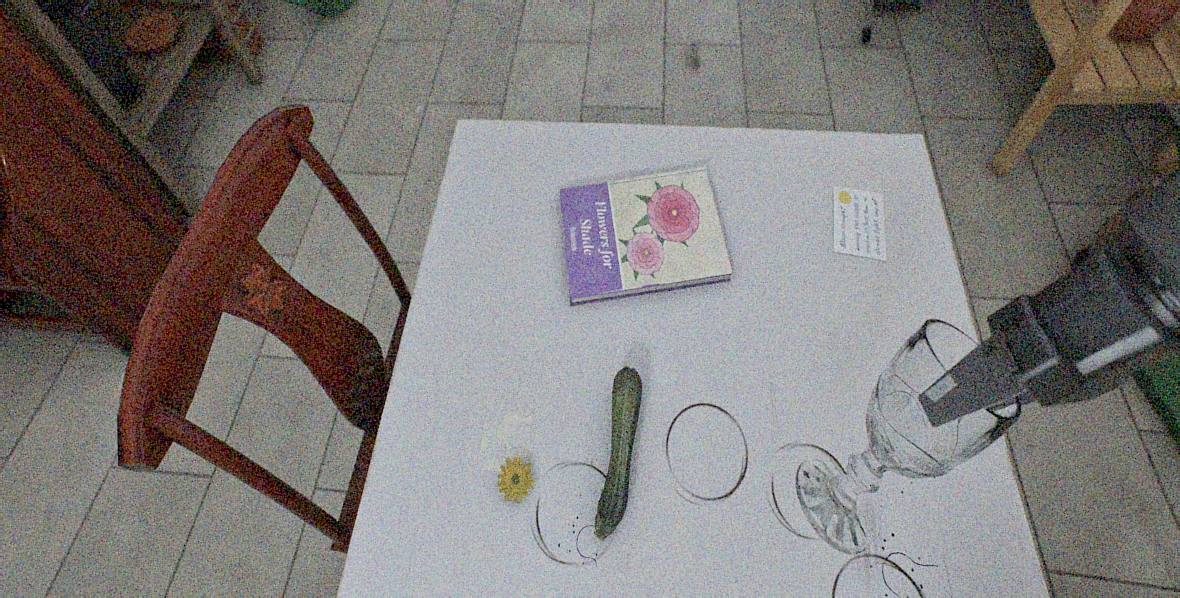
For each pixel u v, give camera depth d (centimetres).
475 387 74.8
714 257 79.5
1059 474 134.9
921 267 78.5
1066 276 34.4
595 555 64.2
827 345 74.1
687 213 83.4
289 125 81.6
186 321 68.0
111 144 159.0
